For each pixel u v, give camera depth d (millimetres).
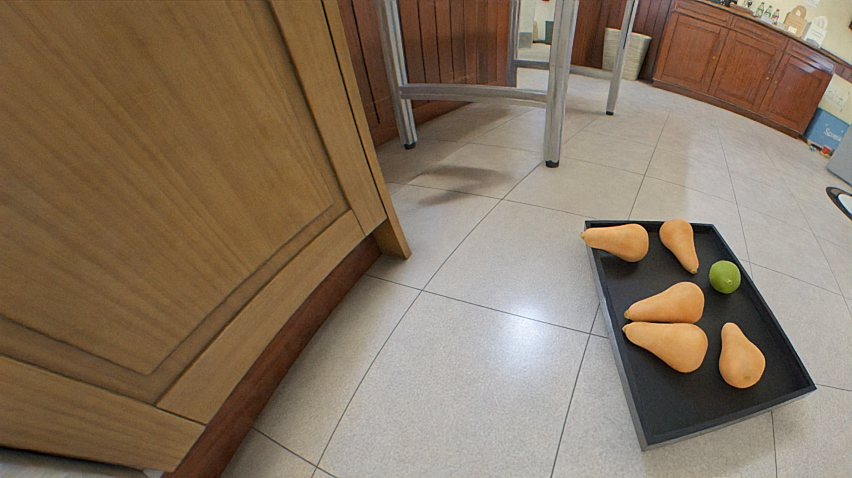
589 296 516
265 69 107
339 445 244
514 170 730
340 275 344
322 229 250
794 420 466
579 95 1470
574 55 1955
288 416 228
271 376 228
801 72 1933
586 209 682
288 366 258
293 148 169
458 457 300
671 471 368
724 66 2016
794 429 455
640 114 1418
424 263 458
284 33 106
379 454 262
